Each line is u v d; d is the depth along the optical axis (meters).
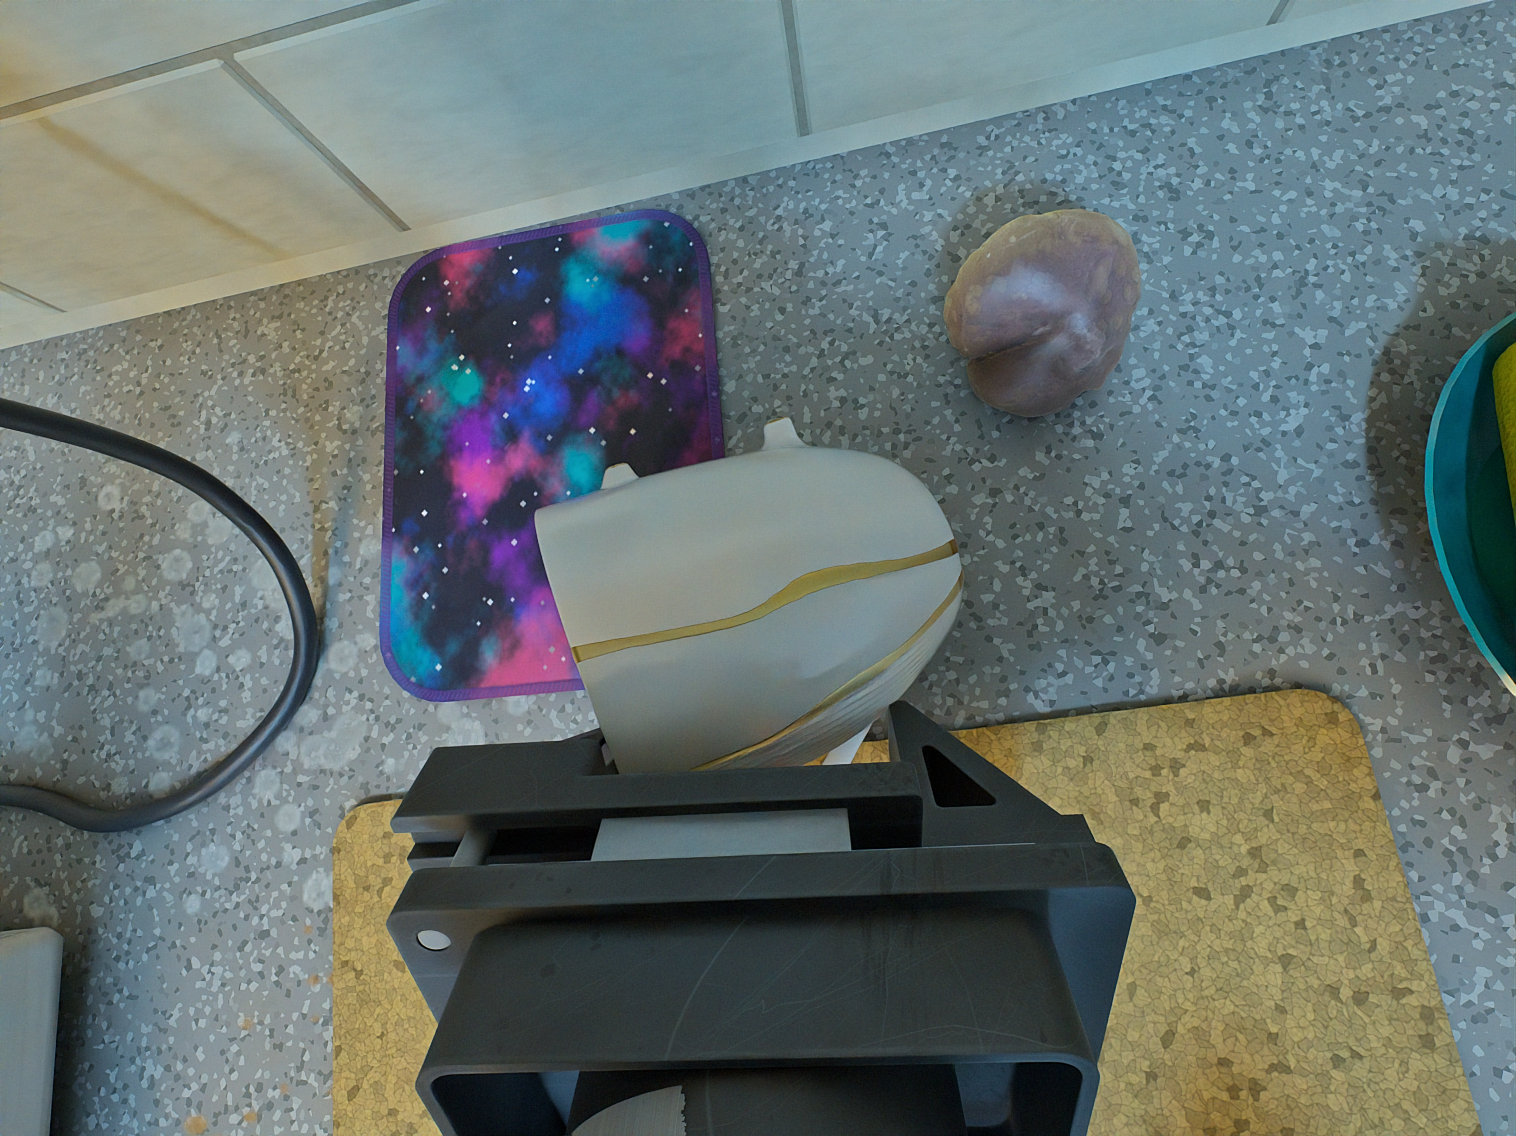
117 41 0.183
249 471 0.263
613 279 0.251
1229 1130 0.176
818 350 0.236
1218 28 0.225
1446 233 0.211
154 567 0.262
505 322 0.255
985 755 0.201
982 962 0.091
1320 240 0.216
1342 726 0.188
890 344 0.232
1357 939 0.179
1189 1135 0.177
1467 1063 0.173
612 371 0.244
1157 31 0.223
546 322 0.252
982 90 0.237
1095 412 0.217
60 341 0.291
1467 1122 0.169
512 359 0.251
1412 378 0.205
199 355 0.278
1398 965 0.177
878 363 0.232
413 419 0.253
